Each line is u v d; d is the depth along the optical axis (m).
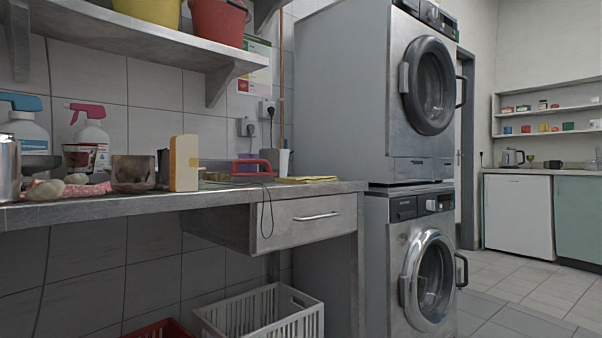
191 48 1.110
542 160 3.675
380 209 1.291
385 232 1.275
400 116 1.316
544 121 3.657
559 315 2.183
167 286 1.320
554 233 3.220
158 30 1.013
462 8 3.319
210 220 1.083
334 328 1.476
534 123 3.718
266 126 1.650
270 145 1.667
